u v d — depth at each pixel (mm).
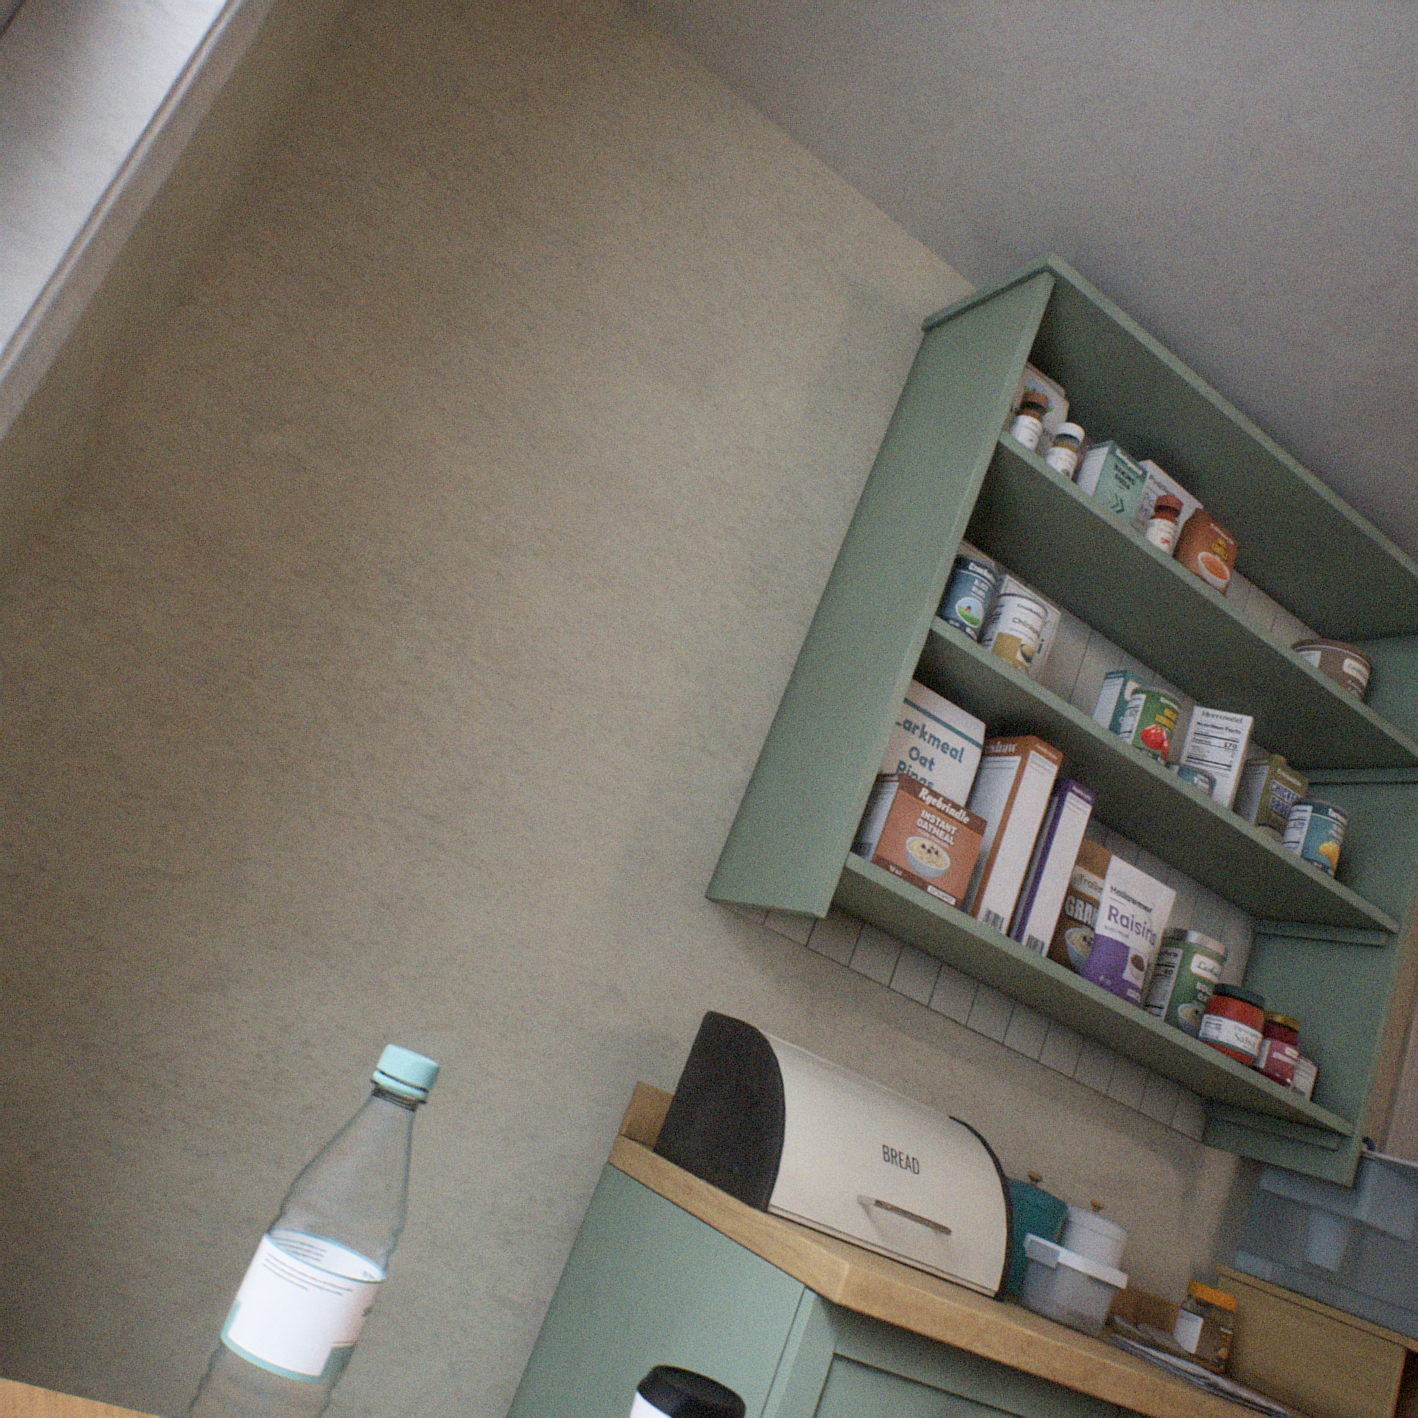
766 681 1862
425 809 1608
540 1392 1539
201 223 1270
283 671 1539
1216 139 1663
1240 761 1998
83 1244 1390
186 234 1195
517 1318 1611
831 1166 1450
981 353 1857
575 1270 1602
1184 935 2022
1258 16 1484
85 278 706
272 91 1237
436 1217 1573
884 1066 1906
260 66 1047
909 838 1627
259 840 1510
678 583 1806
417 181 1670
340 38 1637
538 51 1769
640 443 1795
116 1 693
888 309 2026
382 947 1568
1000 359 1800
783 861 1649
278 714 1532
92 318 912
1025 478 1809
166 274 1217
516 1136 1629
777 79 1864
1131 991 1808
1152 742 1858
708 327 1864
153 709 1467
